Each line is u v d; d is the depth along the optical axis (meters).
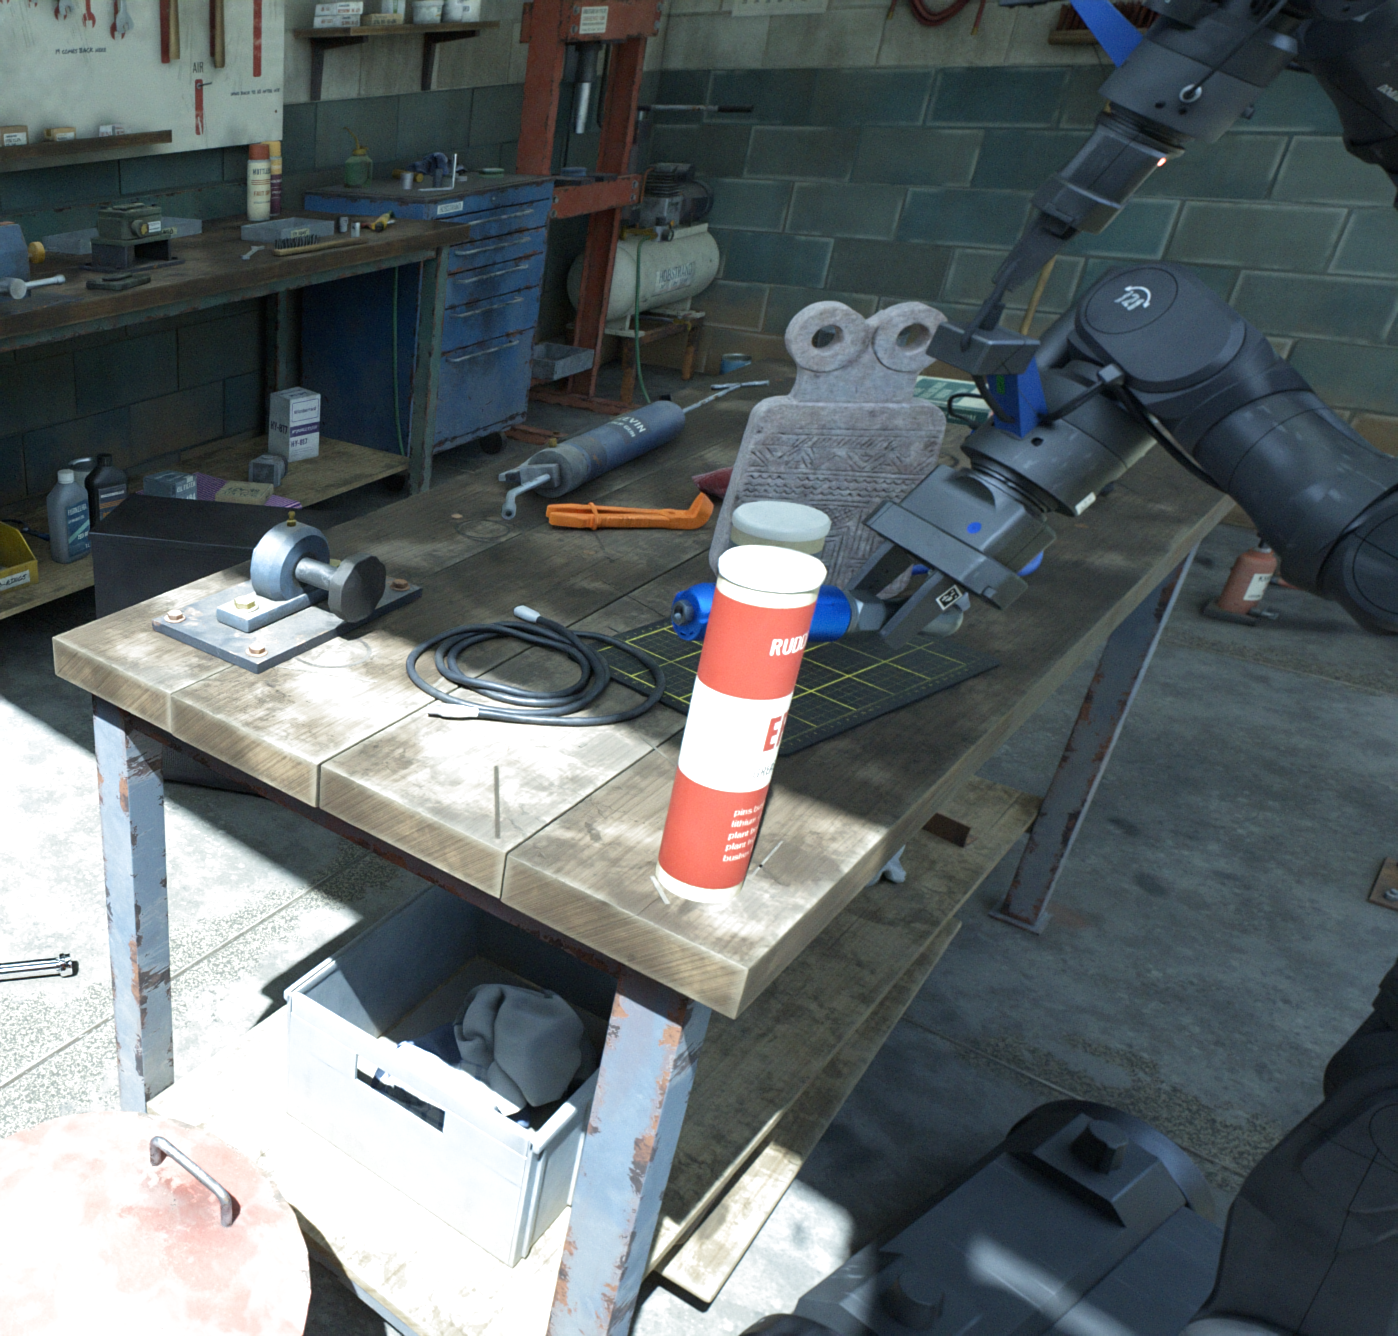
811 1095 1.602
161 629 1.190
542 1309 1.216
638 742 0.981
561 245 4.873
